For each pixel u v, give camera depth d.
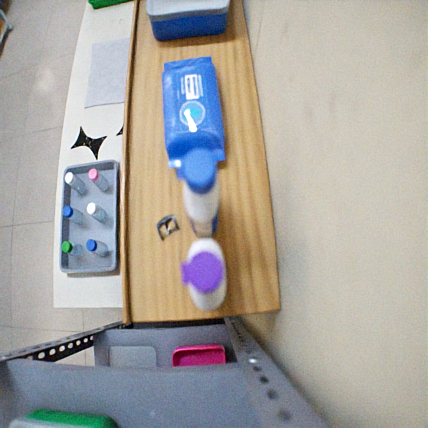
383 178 0.110
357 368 0.136
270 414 0.158
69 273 0.781
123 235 0.325
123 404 0.272
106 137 0.866
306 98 0.197
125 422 0.267
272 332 0.378
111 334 0.635
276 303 0.320
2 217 1.580
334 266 0.170
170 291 0.324
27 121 1.722
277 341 0.347
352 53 0.122
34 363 0.290
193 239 0.336
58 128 1.701
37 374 0.275
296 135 0.231
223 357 0.618
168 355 0.627
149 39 0.398
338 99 0.146
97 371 0.284
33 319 1.452
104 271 0.783
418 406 0.080
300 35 0.190
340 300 0.162
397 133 0.096
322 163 0.181
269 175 0.350
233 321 0.664
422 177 0.084
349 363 0.146
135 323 0.993
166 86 0.347
